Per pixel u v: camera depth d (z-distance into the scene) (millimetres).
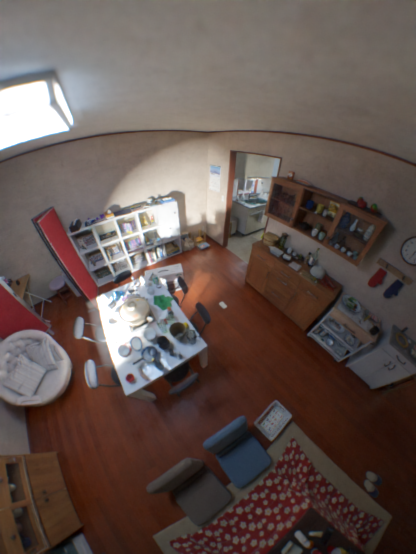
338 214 1313
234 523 625
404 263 1107
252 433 1286
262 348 2028
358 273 1572
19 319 1386
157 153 2216
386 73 147
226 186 2769
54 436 942
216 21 136
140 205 2470
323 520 446
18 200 1283
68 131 912
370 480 714
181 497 766
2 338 1141
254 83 432
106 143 1670
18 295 1487
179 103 748
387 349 1222
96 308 2213
